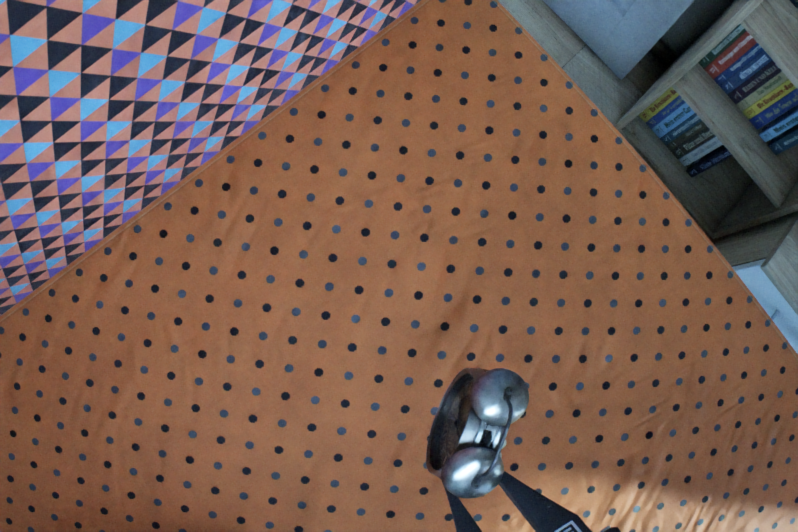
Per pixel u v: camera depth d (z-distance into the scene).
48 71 0.540
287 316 0.880
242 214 0.938
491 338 0.856
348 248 0.915
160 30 0.618
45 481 0.778
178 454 0.803
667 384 0.807
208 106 0.824
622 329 0.847
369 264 0.905
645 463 0.762
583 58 1.755
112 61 0.600
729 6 1.312
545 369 0.834
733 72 1.220
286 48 0.849
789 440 0.740
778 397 0.774
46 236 0.785
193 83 0.749
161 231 0.931
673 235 0.894
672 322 0.844
